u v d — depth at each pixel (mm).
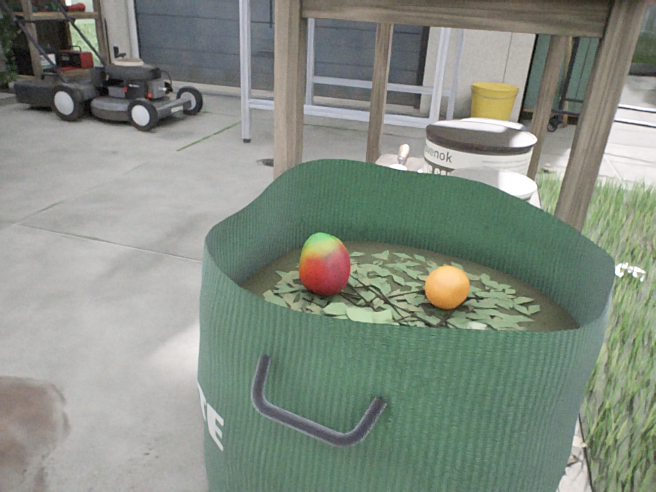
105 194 1954
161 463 871
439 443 460
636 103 4538
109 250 1550
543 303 760
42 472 843
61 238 1605
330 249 689
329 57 3850
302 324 484
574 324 714
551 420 481
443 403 449
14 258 1476
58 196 1913
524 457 474
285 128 955
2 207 1795
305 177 824
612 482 815
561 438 515
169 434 928
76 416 955
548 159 2728
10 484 820
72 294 1323
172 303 1310
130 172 2203
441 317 700
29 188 1970
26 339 1149
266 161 2437
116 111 2841
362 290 760
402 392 454
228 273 714
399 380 450
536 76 3463
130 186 2045
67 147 2474
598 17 758
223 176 2211
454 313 711
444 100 3574
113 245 1581
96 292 1337
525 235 794
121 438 914
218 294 546
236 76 4119
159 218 1780
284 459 539
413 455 471
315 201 860
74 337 1165
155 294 1343
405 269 819
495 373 434
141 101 2731
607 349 1222
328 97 3974
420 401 453
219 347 555
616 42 753
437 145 1246
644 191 2292
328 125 3170
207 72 4176
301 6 871
